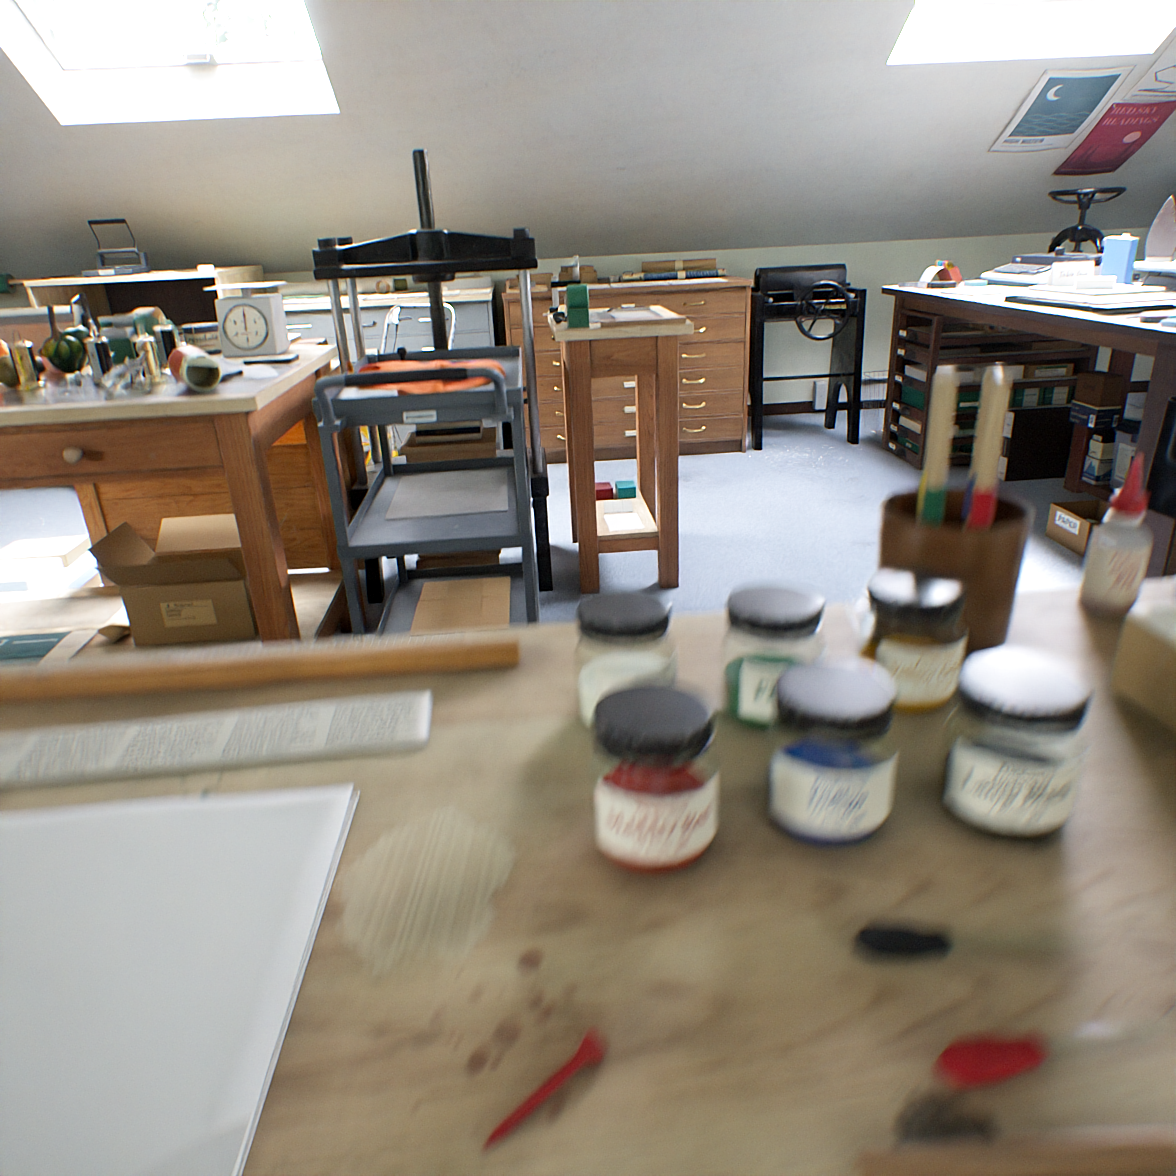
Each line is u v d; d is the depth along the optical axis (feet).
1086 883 1.354
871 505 12.141
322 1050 1.139
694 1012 1.167
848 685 1.441
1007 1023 1.129
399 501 7.759
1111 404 11.471
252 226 14.877
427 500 7.746
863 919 1.306
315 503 9.062
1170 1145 0.941
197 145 12.891
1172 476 7.826
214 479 8.888
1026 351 13.208
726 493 13.000
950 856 1.425
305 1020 1.184
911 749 1.713
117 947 1.300
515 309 13.980
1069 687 1.402
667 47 11.777
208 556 7.840
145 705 2.024
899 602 1.750
